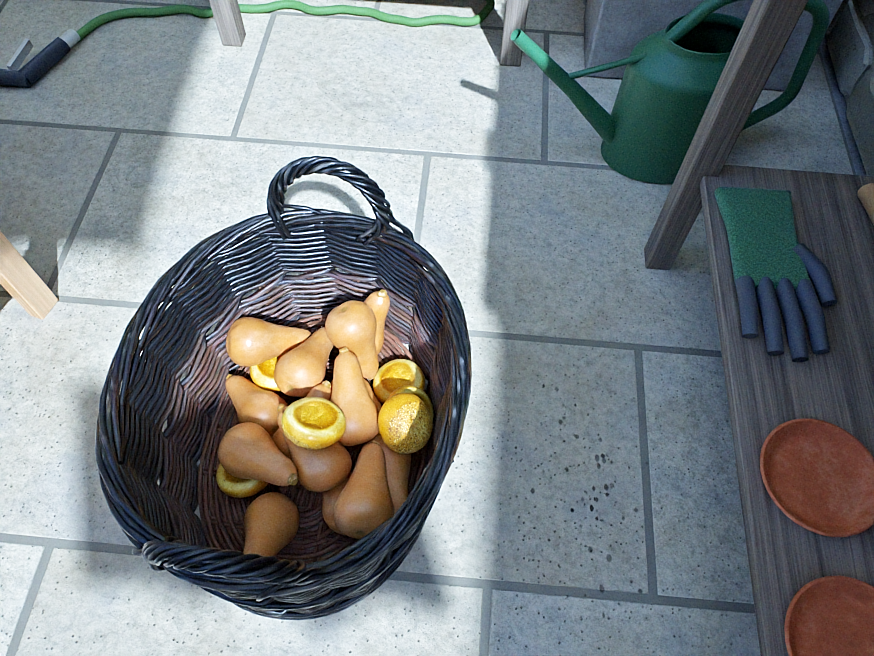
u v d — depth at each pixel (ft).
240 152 4.060
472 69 4.458
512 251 3.735
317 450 2.711
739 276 2.727
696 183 3.113
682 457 3.166
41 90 4.294
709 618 2.821
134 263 3.651
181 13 4.691
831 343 2.648
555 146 4.132
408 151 4.094
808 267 2.751
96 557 2.898
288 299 3.334
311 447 2.638
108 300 3.538
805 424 2.414
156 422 2.754
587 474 3.118
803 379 2.568
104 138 4.098
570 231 3.811
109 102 4.251
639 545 2.964
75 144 4.070
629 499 3.064
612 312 3.552
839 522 2.281
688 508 3.048
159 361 2.778
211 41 4.552
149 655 2.715
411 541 2.622
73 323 3.462
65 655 2.709
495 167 4.038
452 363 2.571
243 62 4.455
